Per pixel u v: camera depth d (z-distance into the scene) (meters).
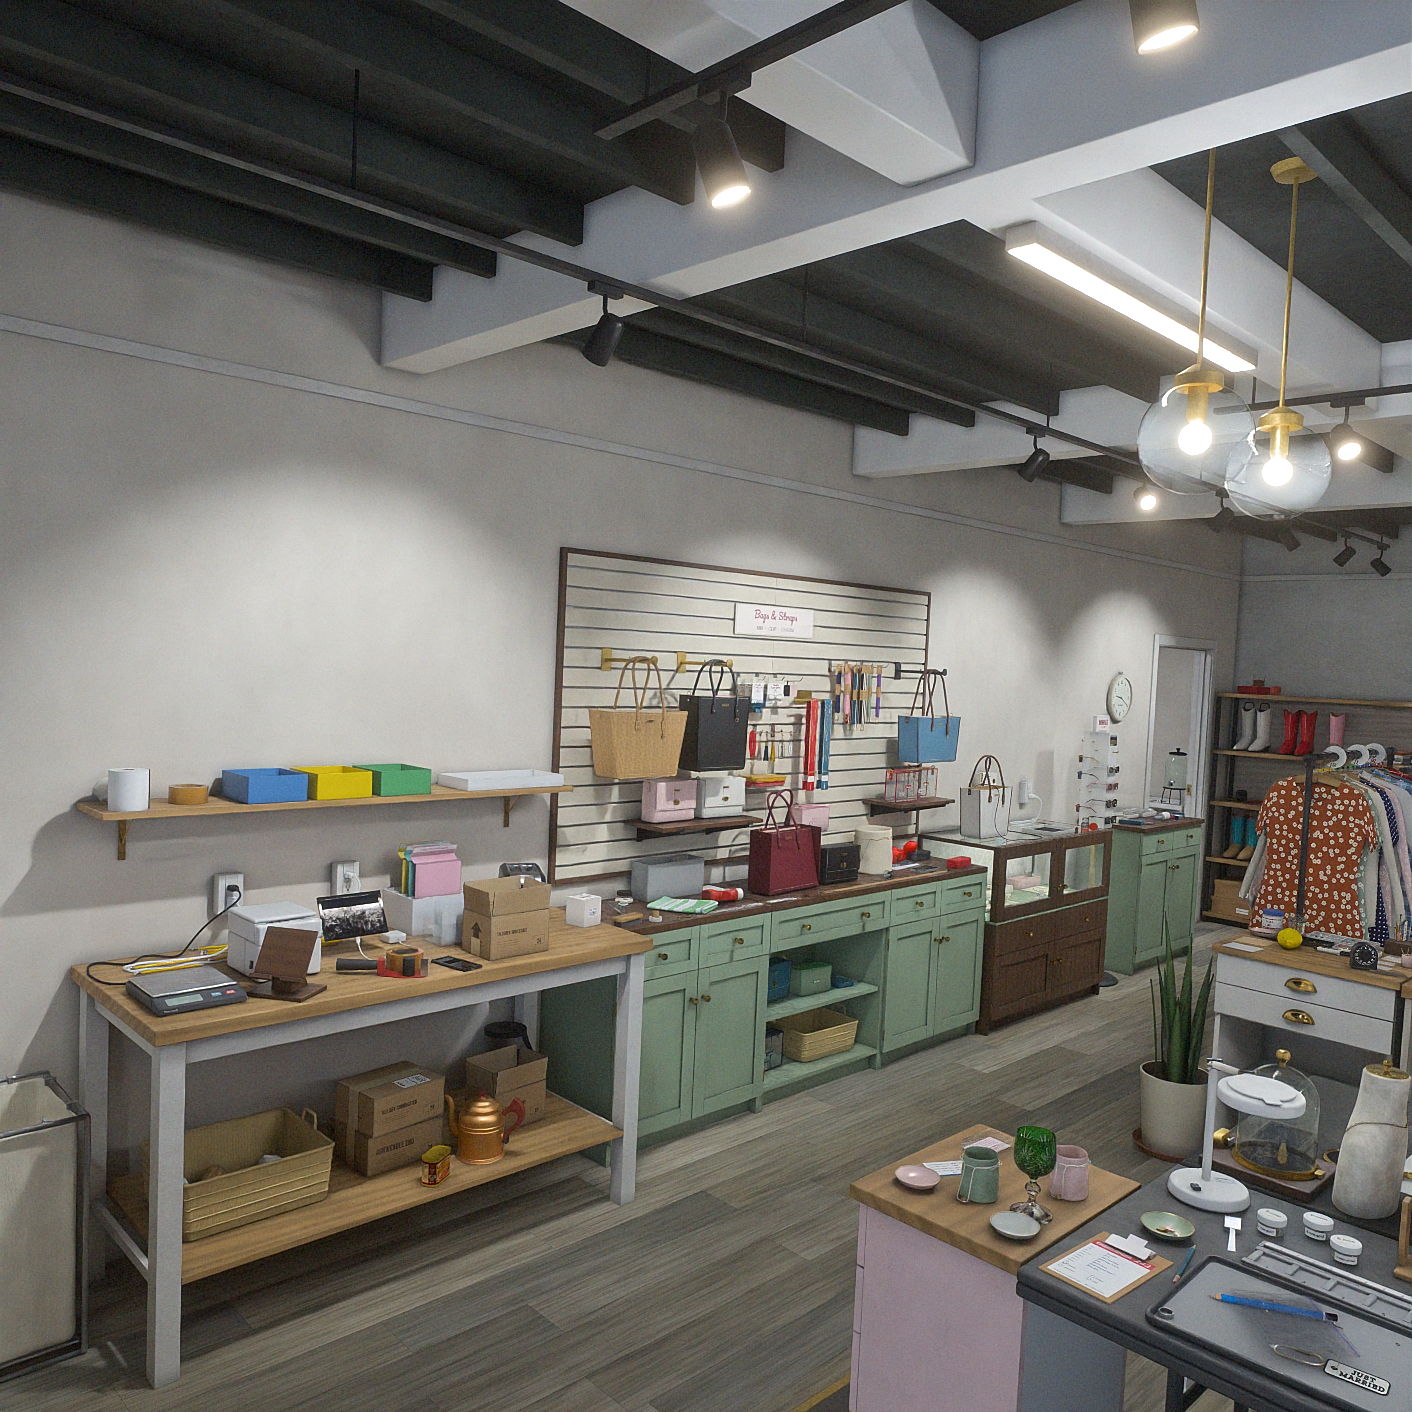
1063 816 7.070
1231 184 2.629
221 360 3.347
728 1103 4.447
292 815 3.597
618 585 4.439
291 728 3.576
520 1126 3.753
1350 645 8.220
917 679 5.866
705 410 4.726
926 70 1.966
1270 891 4.714
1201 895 8.651
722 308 3.746
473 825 4.069
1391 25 1.594
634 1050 3.768
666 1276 3.357
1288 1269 1.797
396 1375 2.843
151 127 1.970
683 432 4.649
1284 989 3.890
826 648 5.341
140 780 3.053
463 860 4.050
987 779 5.881
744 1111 4.604
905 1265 2.066
